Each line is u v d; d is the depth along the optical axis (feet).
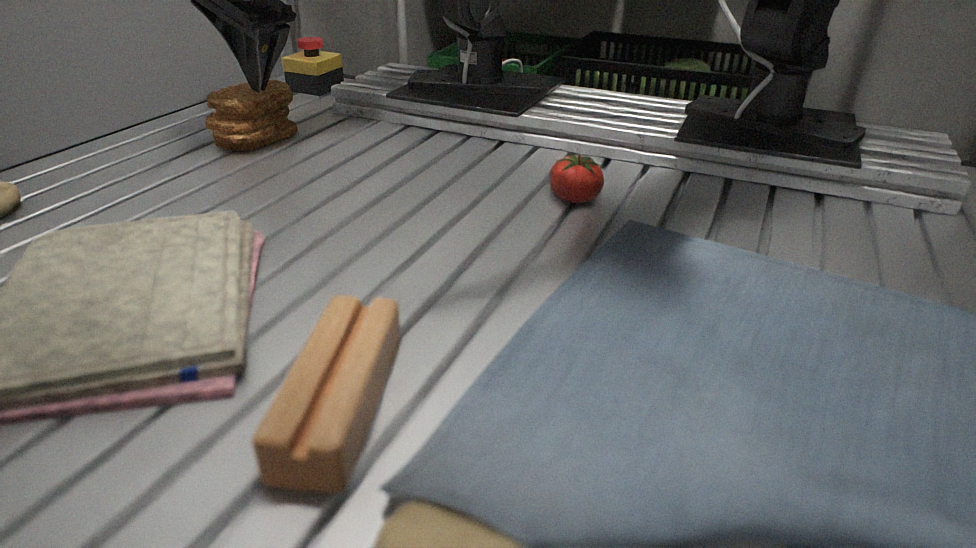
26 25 2.430
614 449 1.277
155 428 1.317
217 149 2.688
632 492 1.154
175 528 1.115
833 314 1.696
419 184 2.404
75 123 2.687
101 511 1.143
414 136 2.859
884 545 1.025
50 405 1.337
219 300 1.586
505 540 1.022
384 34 5.811
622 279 1.832
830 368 1.504
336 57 3.420
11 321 1.499
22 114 2.487
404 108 2.972
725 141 2.407
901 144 2.463
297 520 1.132
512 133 2.779
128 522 1.160
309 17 4.826
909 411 1.383
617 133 2.586
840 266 1.922
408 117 2.959
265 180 2.445
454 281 1.894
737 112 2.526
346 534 1.109
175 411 1.360
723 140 2.416
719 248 1.998
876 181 2.299
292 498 1.173
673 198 2.406
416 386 1.438
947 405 1.401
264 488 1.191
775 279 1.844
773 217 2.206
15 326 1.483
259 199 2.272
